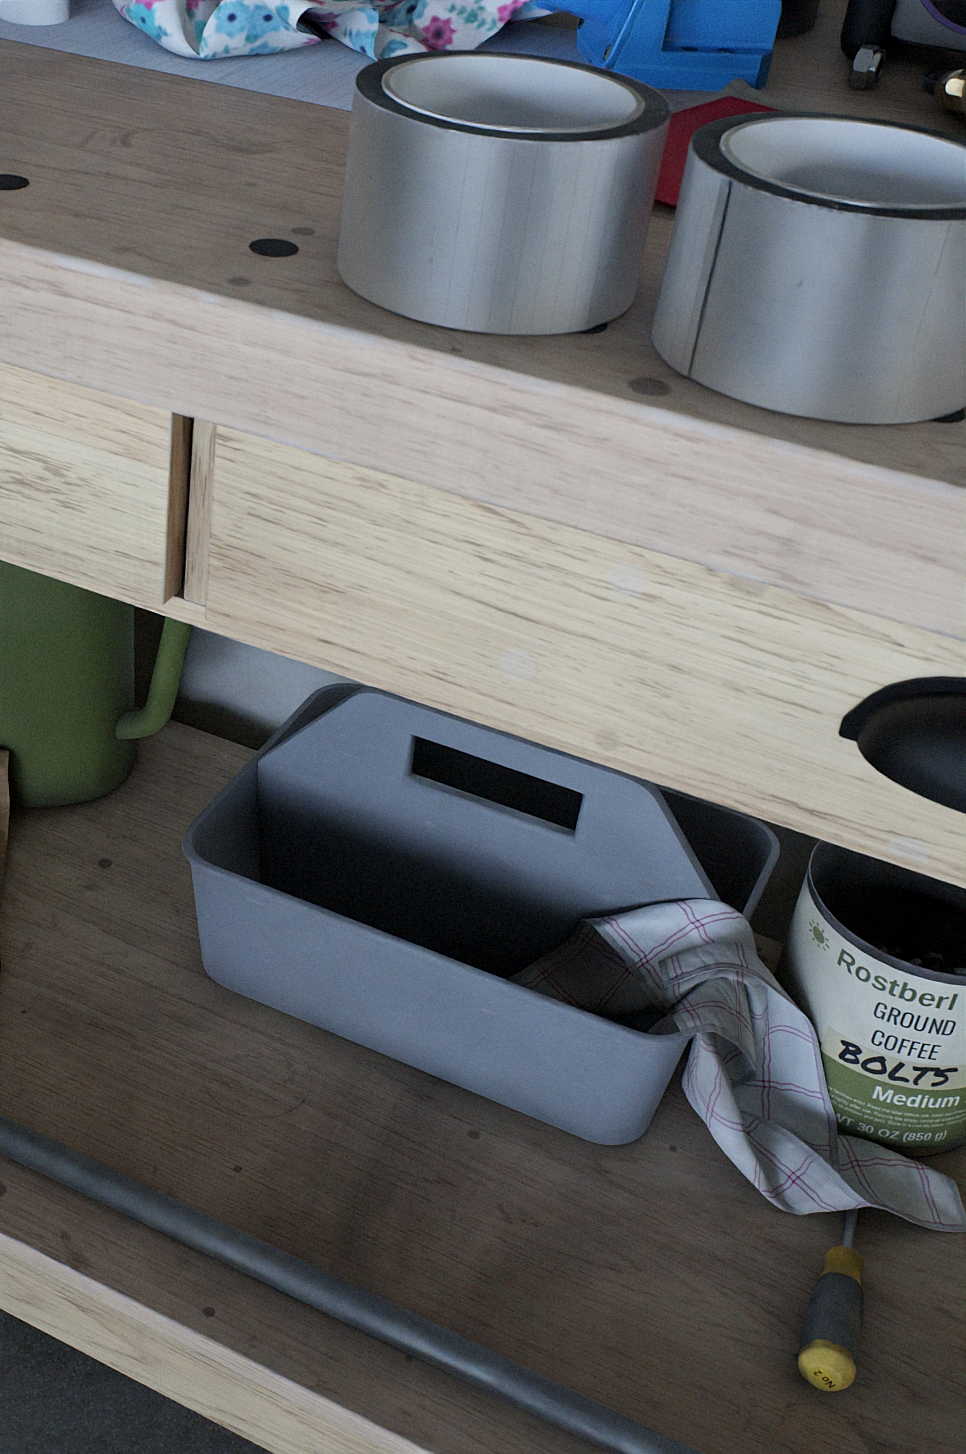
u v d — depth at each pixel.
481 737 1.200
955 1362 1.053
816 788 0.672
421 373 0.608
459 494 0.624
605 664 0.692
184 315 0.644
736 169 0.567
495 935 1.276
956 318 0.557
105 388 0.677
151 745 1.519
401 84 0.646
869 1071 1.153
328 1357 1.034
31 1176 1.132
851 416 0.571
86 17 0.939
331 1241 1.102
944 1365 1.051
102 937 1.319
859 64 0.893
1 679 1.372
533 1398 0.997
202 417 0.661
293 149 0.776
